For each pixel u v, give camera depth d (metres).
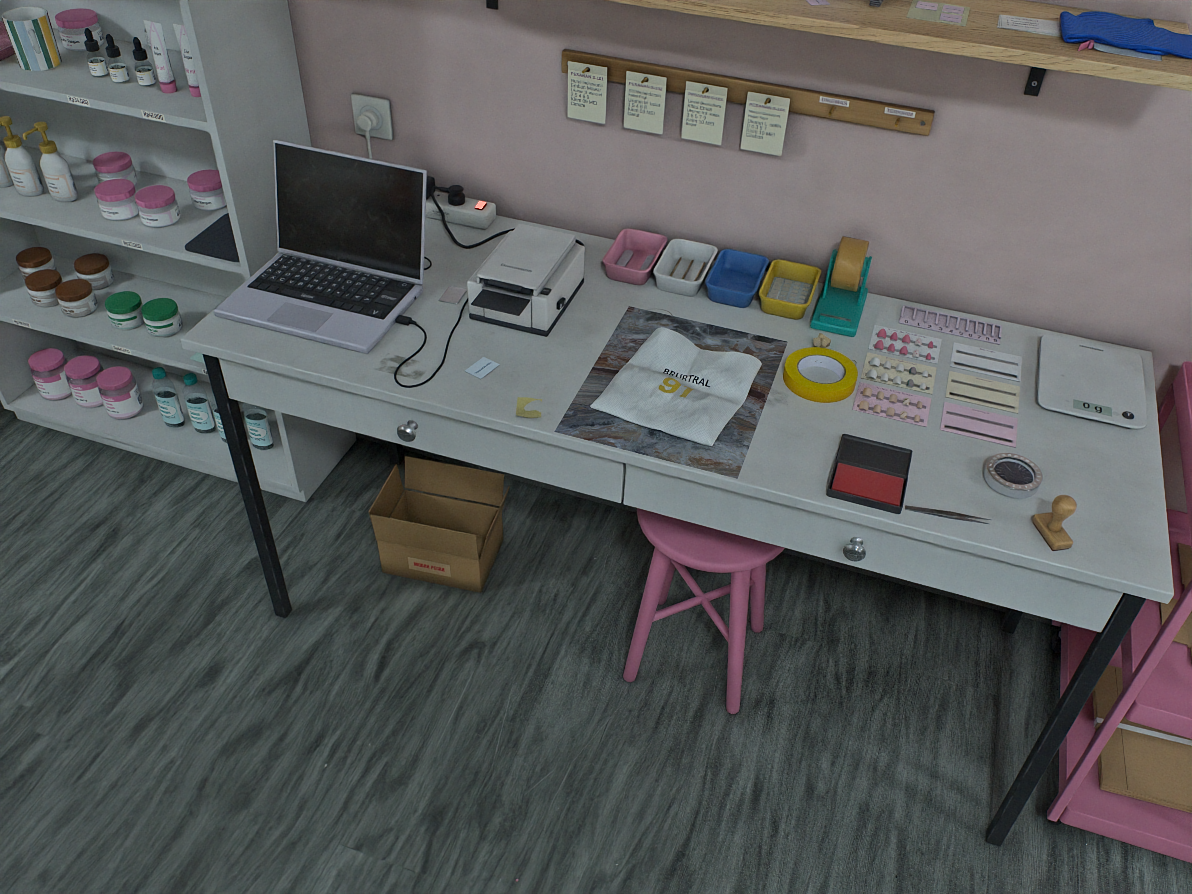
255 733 2.060
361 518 2.513
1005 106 1.674
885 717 2.140
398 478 2.397
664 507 1.669
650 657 2.233
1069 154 1.688
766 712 2.139
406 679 2.169
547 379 1.719
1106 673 2.131
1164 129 1.618
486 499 2.401
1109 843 1.948
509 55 1.906
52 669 2.157
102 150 2.375
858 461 1.589
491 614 2.306
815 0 1.532
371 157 2.116
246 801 1.951
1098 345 1.817
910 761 2.064
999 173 1.745
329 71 2.056
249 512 2.063
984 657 2.264
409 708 2.116
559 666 2.207
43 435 2.697
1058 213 1.754
